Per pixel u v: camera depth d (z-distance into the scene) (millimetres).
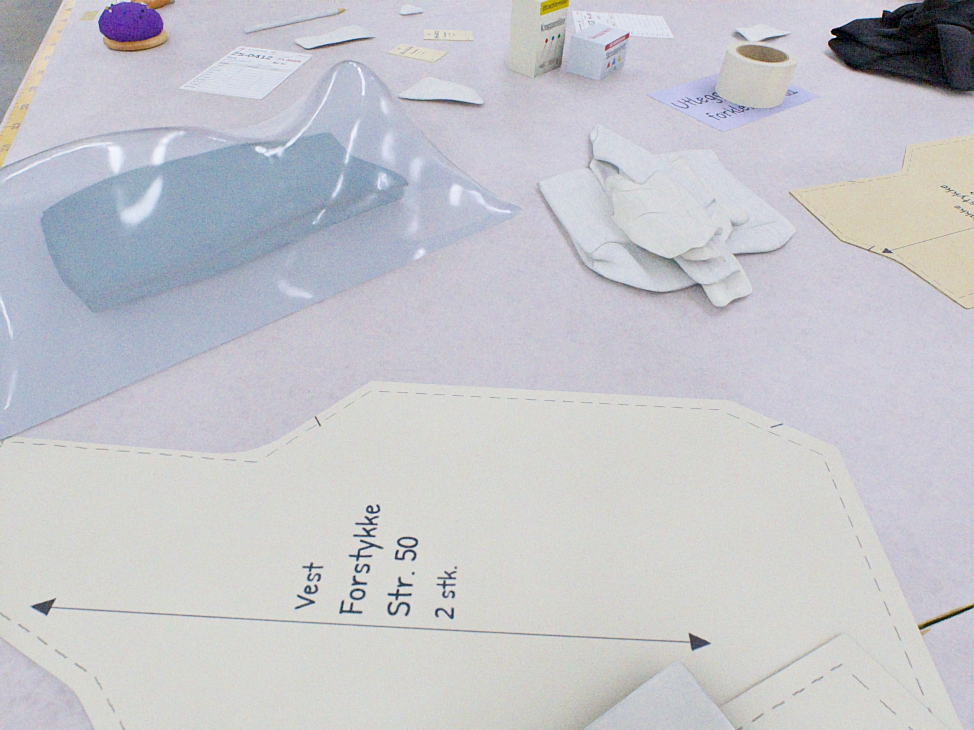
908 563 337
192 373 412
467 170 621
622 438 388
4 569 311
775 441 391
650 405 408
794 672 291
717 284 485
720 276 484
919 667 296
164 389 402
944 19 847
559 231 551
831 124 739
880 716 279
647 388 421
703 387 424
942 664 299
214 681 279
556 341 450
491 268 508
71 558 317
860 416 411
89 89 719
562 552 331
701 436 391
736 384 427
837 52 893
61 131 644
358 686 280
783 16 1040
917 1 1151
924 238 566
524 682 285
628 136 691
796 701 282
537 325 461
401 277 495
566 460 374
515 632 301
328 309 464
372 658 289
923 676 293
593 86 787
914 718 279
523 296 484
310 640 294
